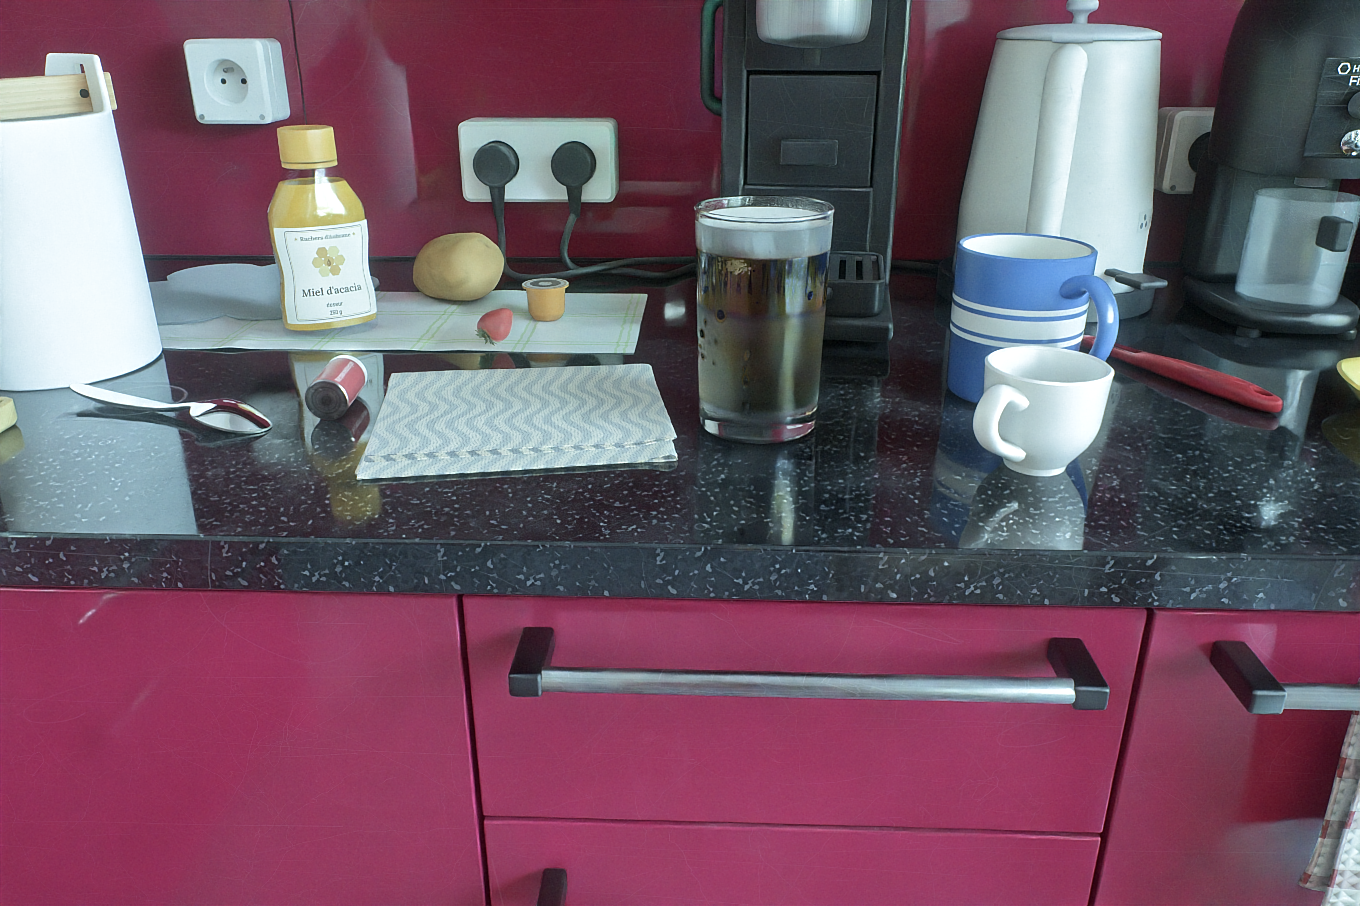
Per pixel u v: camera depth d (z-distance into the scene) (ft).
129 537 1.586
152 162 3.295
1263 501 1.686
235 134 3.250
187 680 1.764
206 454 1.875
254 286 2.983
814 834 1.839
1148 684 1.689
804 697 1.566
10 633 1.741
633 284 3.056
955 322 2.098
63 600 1.711
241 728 1.800
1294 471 1.796
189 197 3.334
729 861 1.872
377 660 1.733
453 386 2.165
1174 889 1.855
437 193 3.296
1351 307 2.526
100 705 1.793
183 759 1.831
